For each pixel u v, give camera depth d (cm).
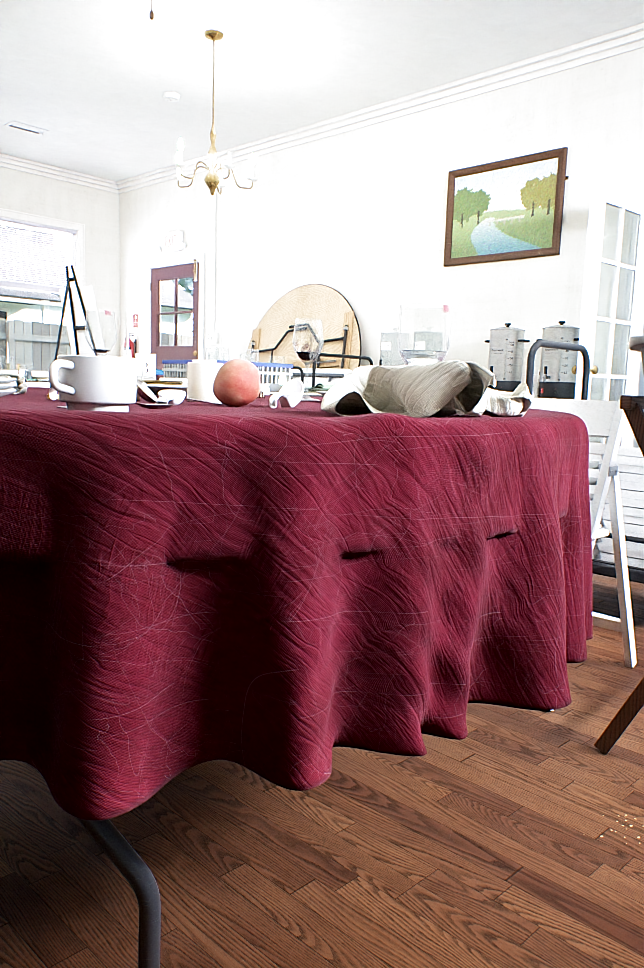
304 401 187.4
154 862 131.4
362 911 121.0
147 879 87.9
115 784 74.5
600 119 515.0
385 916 120.1
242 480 78.6
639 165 499.2
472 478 92.5
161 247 863.2
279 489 79.0
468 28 497.3
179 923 117.2
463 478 91.9
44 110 678.9
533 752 175.7
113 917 118.1
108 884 125.5
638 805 155.2
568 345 311.7
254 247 761.7
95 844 136.0
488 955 112.9
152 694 77.6
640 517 270.3
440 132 602.5
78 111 677.5
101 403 85.0
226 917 118.7
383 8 474.9
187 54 550.9
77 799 74.1
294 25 500.8
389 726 89.2
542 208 545.8
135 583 75.2
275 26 503.2
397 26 497.4
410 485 86.8
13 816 143.9
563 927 119.4
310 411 119.2
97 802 73.7
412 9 475.0
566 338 497.7
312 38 518.3
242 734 84.4
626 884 130.3
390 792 156.2
